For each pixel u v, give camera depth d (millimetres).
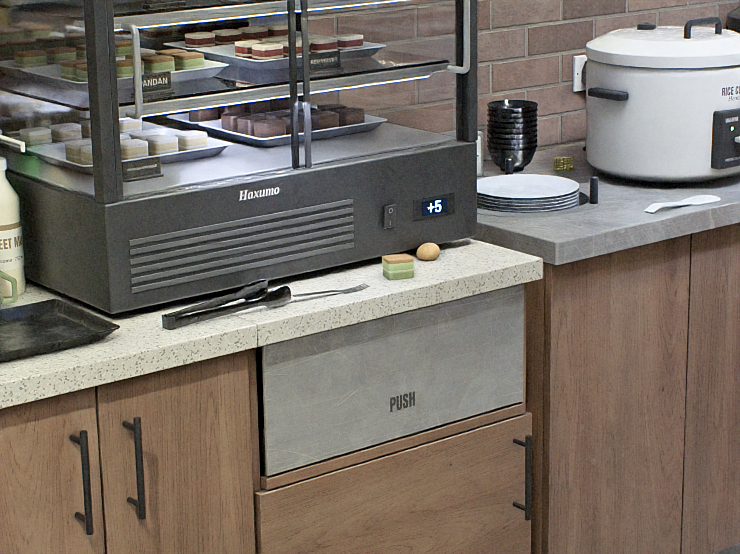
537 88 4186
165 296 2909
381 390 3067
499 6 4059
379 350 3046
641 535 3690
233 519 2915
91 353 2702
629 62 3715
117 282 2845
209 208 2929
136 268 2860
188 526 2860
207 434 2847
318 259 3094
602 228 3432
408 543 3177
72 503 2712
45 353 2706
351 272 3142
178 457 2820
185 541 2862
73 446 2692
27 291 3055
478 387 3213
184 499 2844
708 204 3619
